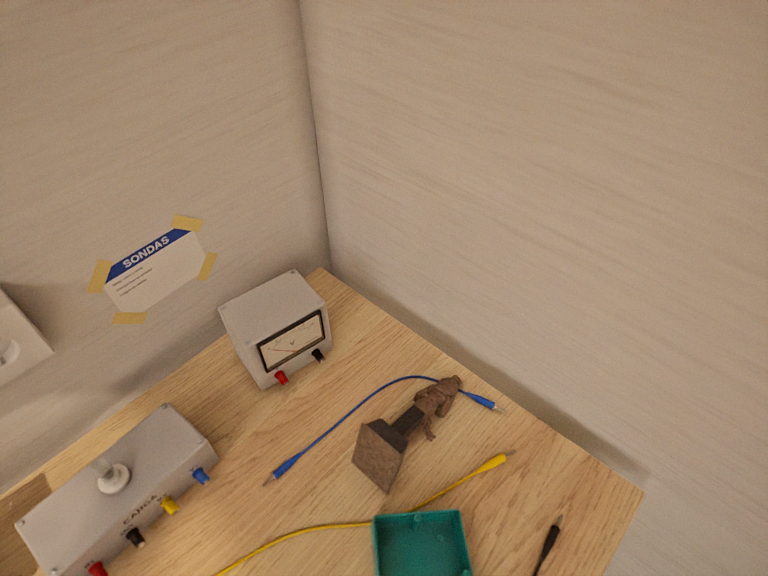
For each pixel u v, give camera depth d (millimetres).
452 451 611
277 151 678
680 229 418
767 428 468
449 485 582
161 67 503
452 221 616
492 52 447
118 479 524
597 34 377
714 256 411
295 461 600
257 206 702
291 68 626
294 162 714
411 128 574
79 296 563
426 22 478
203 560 531
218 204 648
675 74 356
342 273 909
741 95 335
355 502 570
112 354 640
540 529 547
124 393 691
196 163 591
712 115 354
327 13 563
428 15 472
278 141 671
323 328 658
